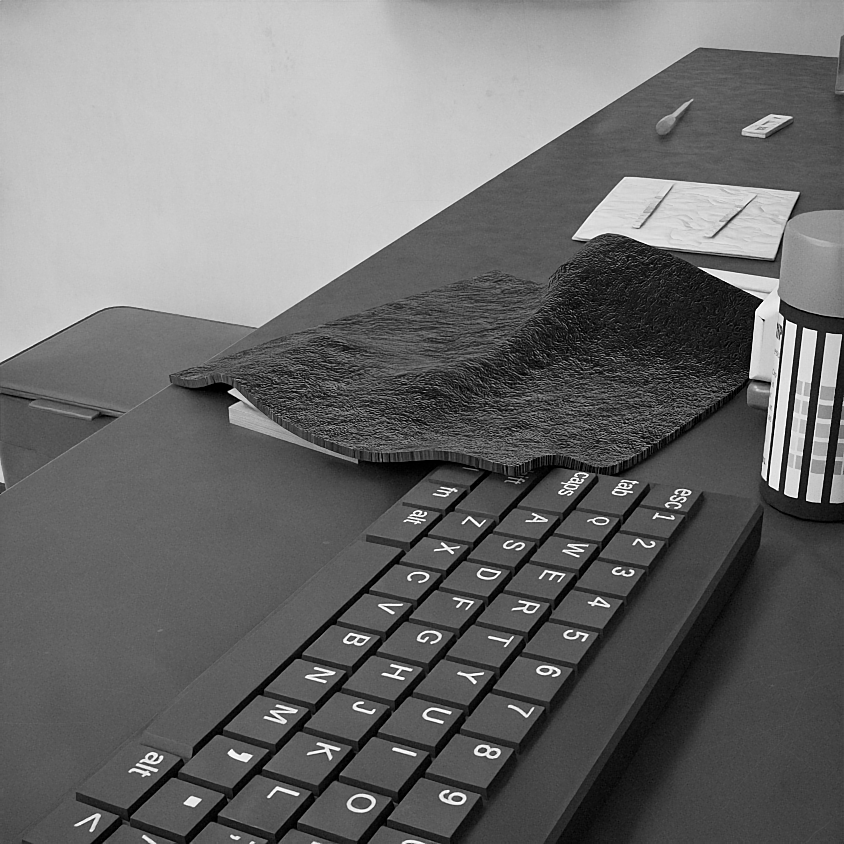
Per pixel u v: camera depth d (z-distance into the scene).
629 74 1.579
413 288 0.802
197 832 0.362
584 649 0.426
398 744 0.388
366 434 0.593
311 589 0.472
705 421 0.631
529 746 0.389
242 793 0.372
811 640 0.470
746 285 0.693
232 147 1.856
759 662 0.458
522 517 0.510
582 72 1.603
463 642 0.434
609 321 0.689
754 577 0.507
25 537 0.541
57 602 0.498
